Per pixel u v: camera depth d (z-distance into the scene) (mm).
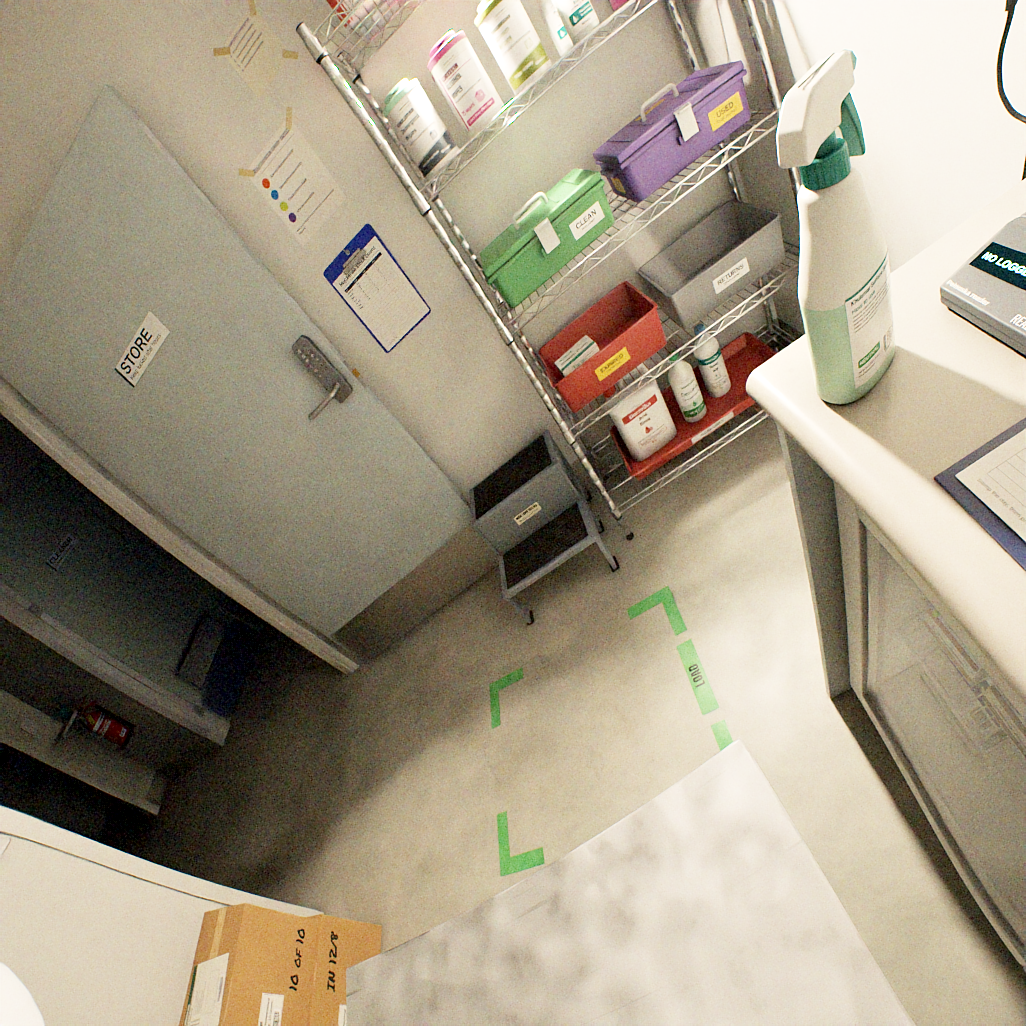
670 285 1375
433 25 990
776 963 191
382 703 1943
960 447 269
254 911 998
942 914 582
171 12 878
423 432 1694
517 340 1516
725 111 886
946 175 584
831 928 185
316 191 1192
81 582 2385
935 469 275
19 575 2059
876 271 289
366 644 2122
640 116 1048
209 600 3184
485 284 1367
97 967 839
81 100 944
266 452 1509
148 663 2570
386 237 1289
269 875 1736
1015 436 241
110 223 1039
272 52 976
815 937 187
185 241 1116
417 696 1822
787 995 180
